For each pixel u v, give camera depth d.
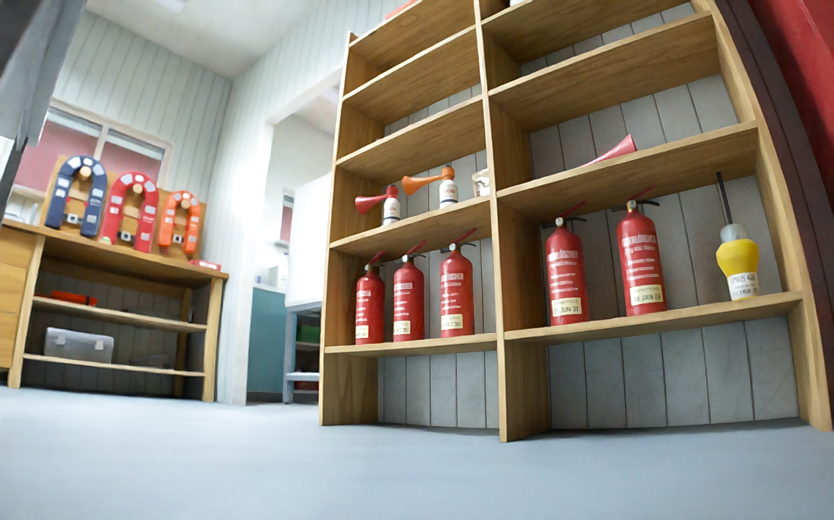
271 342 3.178
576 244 1.194
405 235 1.589
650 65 1.190
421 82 1.820
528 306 1.322
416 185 1.630
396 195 1.722
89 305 2.261
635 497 0.469
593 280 1.337
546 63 1.634
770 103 1.074
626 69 1.219
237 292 2.747
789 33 0.868
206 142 3.584
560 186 1.199
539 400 1.276
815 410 0.696
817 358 0.685
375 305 1.636
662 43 1.093
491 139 1.336
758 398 0.956
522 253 1.356
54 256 2.308
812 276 0.931
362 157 1.774
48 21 0.589
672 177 1.122
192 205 3.119
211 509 0.425
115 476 0.497
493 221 1.263
